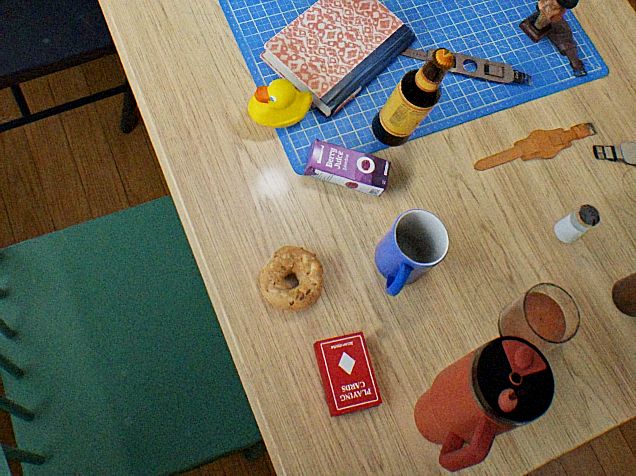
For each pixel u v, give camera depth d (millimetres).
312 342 1239
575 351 1314
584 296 1363
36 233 1980
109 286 1508
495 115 1502
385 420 1205
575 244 1407
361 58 1460
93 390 1419
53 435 1374
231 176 1343
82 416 1396
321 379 1216
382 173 1357
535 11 1637
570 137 1505
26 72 1696
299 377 1211
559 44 1605
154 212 1592
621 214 1453
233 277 1263
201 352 1484
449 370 1105
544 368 1034
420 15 1575
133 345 1467
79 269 1513
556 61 1586
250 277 1268
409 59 1521
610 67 1609
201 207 1307
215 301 1257
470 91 1513
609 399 1287
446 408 1088
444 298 1314
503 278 1350
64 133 2116
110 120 2158
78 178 2066
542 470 1945
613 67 1611
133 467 1374
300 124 1410
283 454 1156
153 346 1473
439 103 1487
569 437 1246
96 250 1535
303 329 1246
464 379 1042
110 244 1546
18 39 1714
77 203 2035
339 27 1483
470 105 1498
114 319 1482
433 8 1590
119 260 1535
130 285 1517
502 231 1391
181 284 1536
